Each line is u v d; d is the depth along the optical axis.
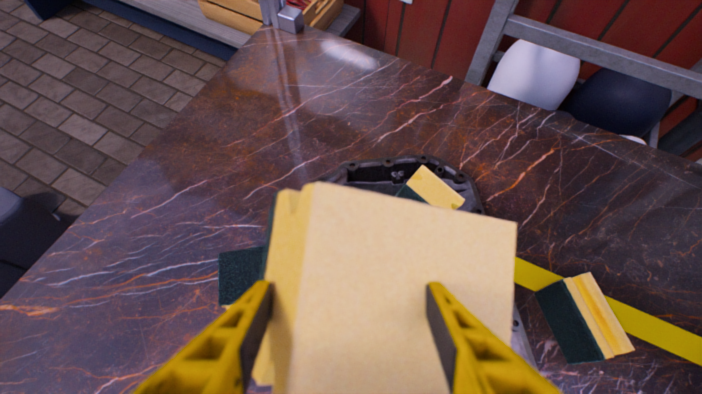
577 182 0.599
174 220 0.549
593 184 0.598
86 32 1.840
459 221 0.137
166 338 0.469
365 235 0.116
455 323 0.101
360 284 0.114
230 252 0.480
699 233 0.560
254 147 0.617
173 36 1.671
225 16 1.190
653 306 0.504
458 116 0.661
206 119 0.643
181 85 1.683
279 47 0.737
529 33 0.639
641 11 0.952
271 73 0.702
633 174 0.609
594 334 0.418
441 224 0.133
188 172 0.590
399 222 0.123
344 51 0.736
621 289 0.515
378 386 0.114
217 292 0.499
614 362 0.468
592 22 1.026
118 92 1.652
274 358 0.115
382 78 0.703
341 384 0.108
